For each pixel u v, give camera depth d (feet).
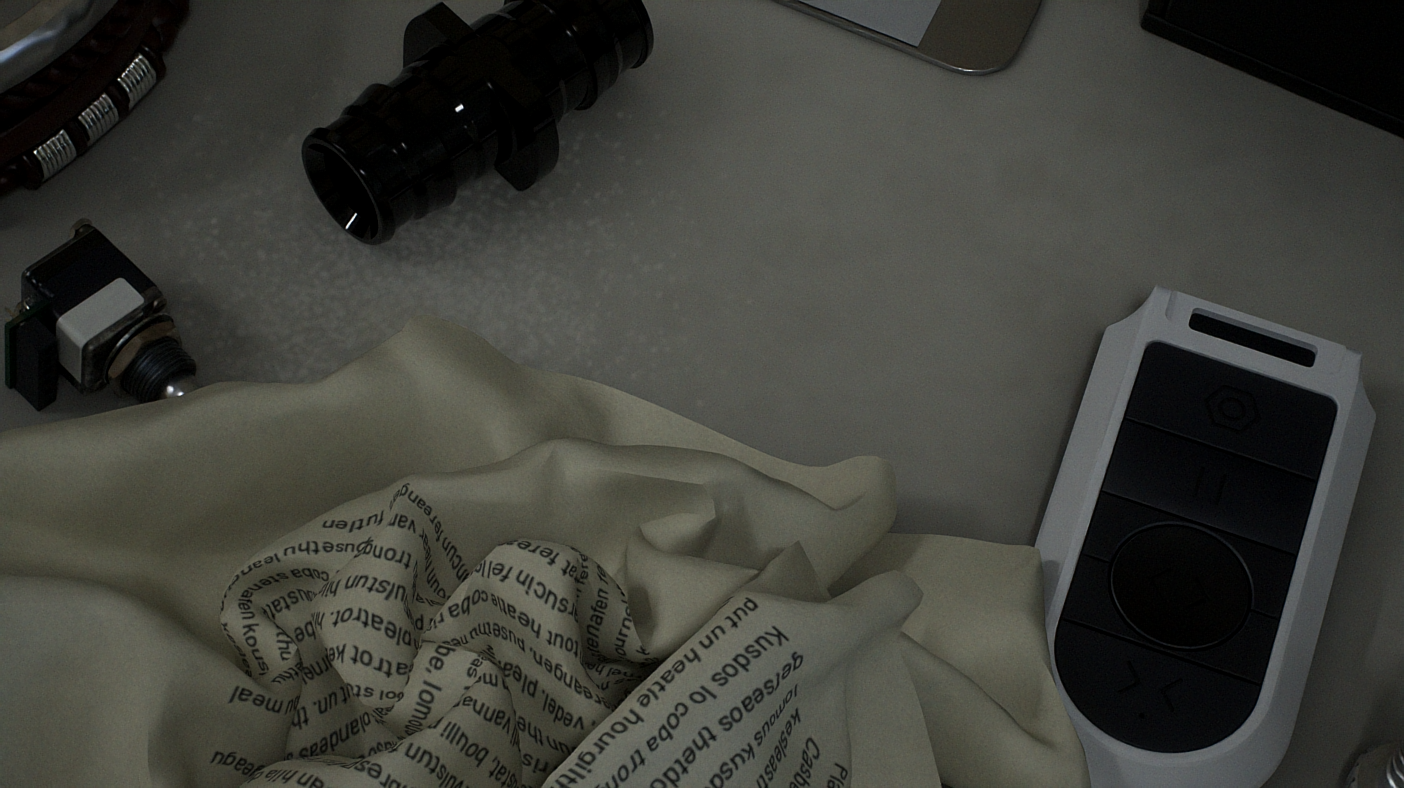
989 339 1.595
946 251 1.621
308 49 1.652
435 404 1.460
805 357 1.580
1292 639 1.474
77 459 1.408
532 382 1.516
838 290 1.603
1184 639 1.468
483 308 1.577
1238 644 1.468
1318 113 1.690
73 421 1.426
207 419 1.421
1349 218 1.656
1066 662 1.455
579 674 1.353
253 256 1.581
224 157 1.611
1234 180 1.662
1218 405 1.537
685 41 1.677
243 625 1.399
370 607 1.353
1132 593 1.480
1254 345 1.579
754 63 1.673
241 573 1.400
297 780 1.276
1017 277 1.617
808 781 1.336
